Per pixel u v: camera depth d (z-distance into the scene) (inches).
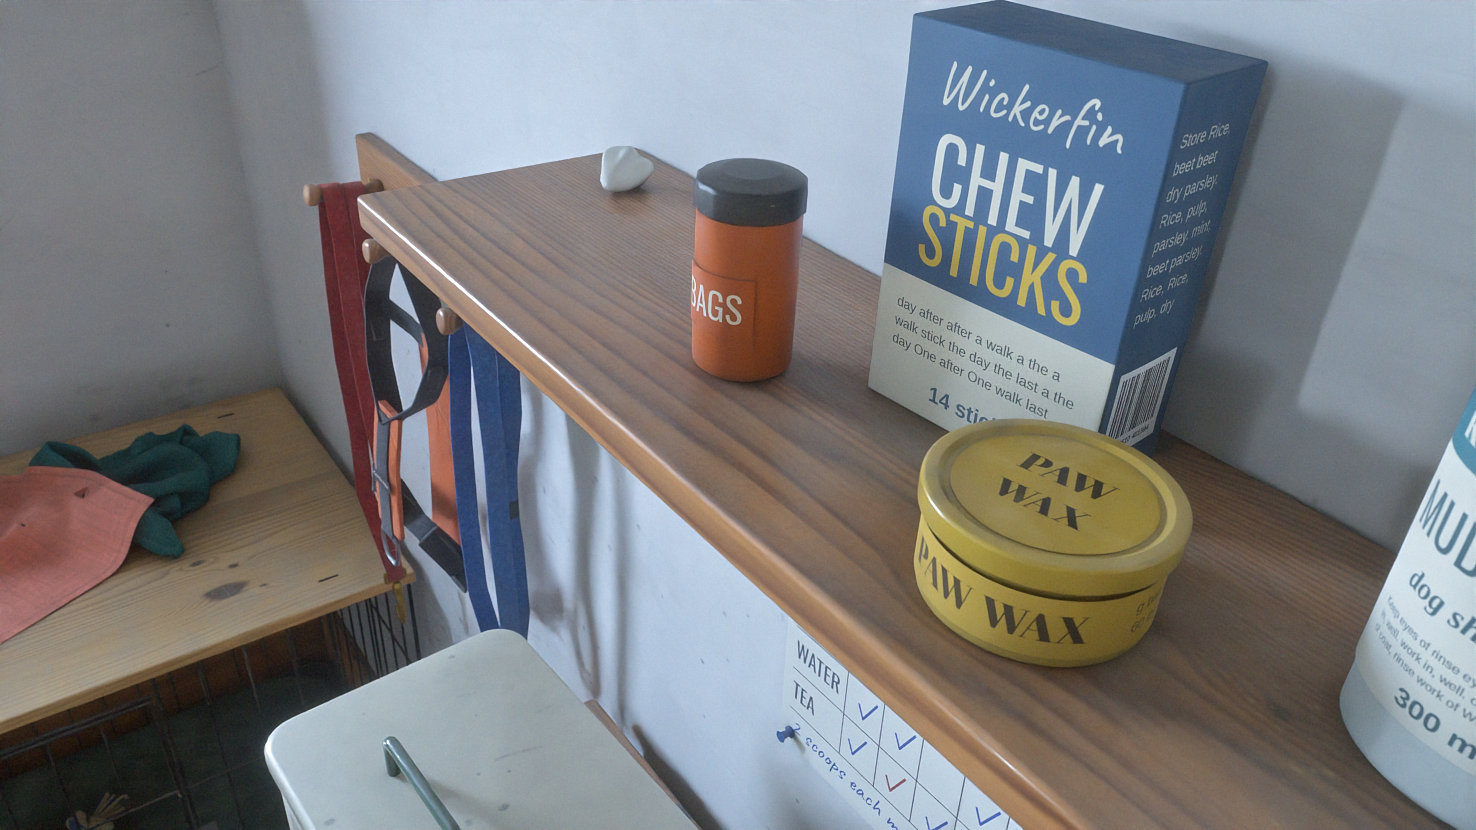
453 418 36.51
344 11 43.20
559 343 19.12
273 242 63.53
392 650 68.05
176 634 51.51
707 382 18.20
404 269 37.52
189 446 62.51
